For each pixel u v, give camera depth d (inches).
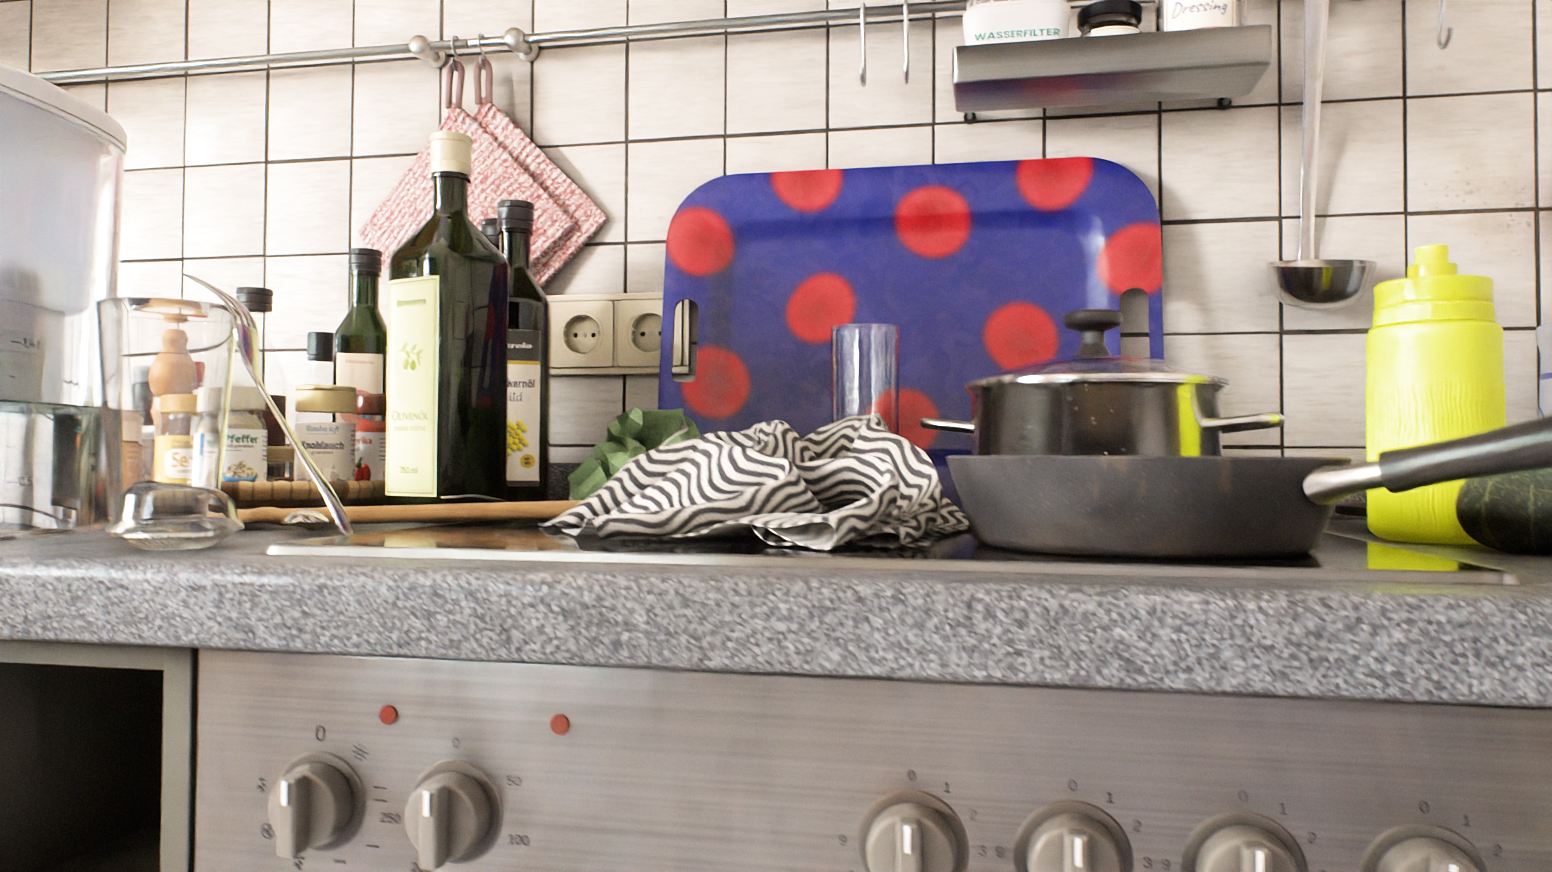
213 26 47.20
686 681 18.80
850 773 18.19
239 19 46.94
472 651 18.85
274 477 35.24
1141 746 17.28
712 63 42.63
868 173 40.70
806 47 41.91
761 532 22.19
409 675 19.84
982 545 22.58
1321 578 17.87
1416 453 18.09
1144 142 39.30
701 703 18.73
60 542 24.52
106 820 25.52
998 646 17.07
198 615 19.95
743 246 41.98
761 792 18.48
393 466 32.76
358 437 36.19
